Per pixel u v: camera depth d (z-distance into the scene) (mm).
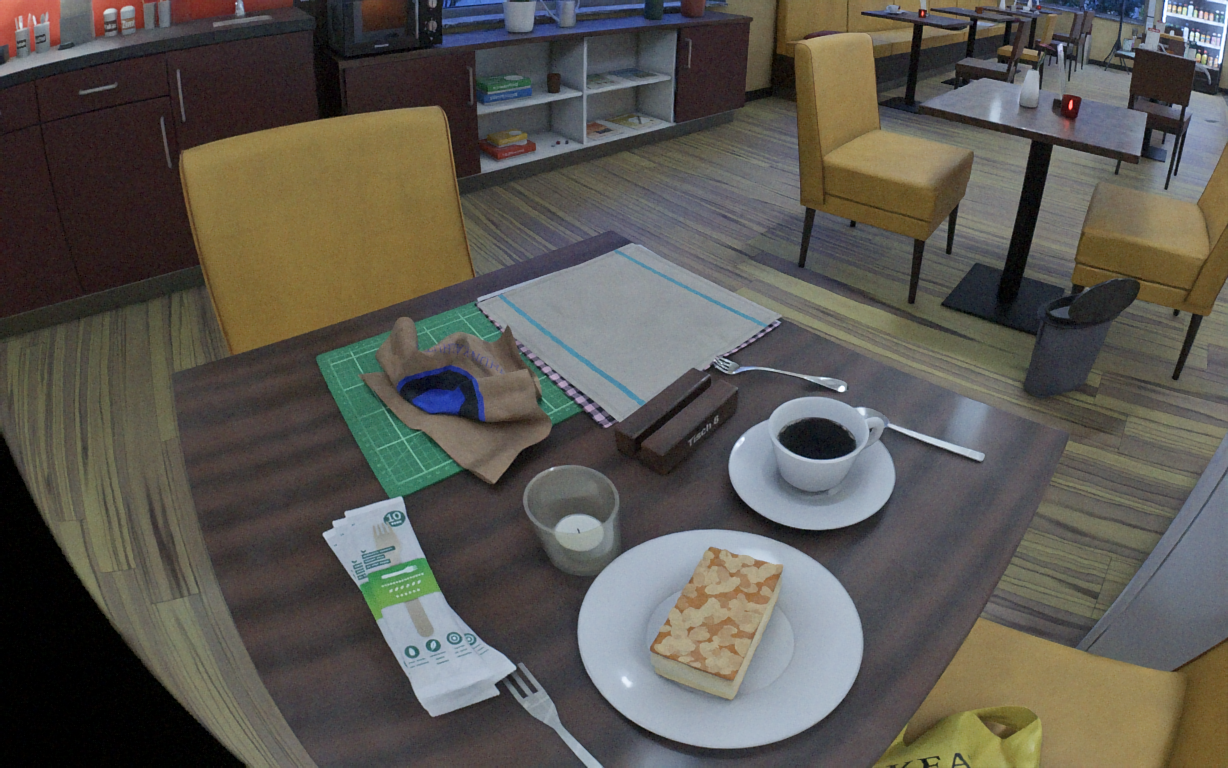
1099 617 825
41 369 518
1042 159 2004
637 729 215
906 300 2148
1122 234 1687
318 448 365
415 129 984
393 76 2112
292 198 794
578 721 211
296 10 1815
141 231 1113
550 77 2937
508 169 2786
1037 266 2444
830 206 2205
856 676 274
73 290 814
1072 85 6862
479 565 316
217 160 672
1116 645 649
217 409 343
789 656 286
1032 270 2408
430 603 246
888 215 2096
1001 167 3714
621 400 538
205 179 648
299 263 795
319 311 815
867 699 255
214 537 214
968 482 467
